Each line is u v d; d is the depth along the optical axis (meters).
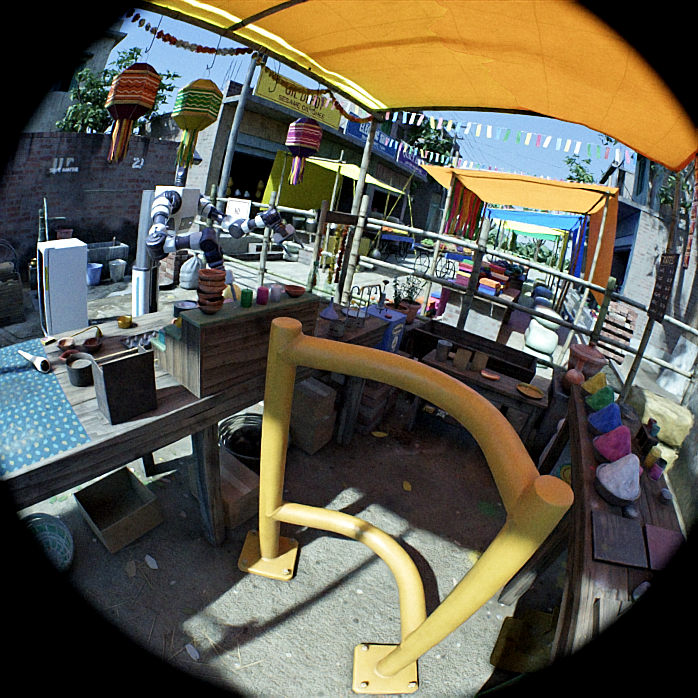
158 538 1.117
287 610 0.987
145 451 0.757
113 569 0.859
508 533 0.452
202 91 1.034
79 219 3.816
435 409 2.381
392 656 0.685
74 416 0.641
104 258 4.002
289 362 0.880
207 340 0.870
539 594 1.123
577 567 0.593
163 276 4.536
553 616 0.756
